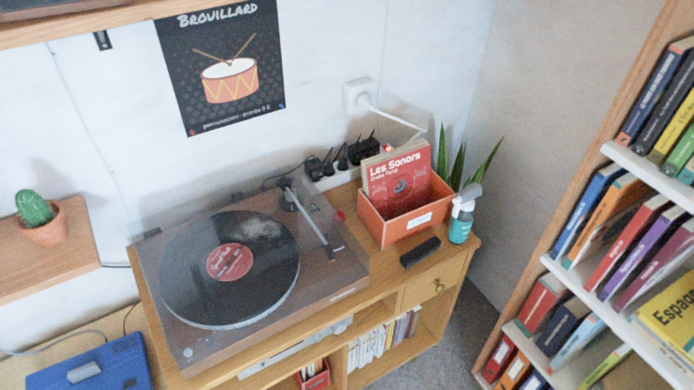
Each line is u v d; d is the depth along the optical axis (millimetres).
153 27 844
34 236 829
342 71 1146
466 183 1452
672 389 1069
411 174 1120
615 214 925
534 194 1413
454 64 1352
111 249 1126
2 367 1122
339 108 1222
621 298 924
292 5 960
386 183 1094
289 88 1094
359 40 1111
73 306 1181
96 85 857
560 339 1156
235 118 1067
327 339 1119
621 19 993
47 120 852
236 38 941
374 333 1340
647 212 794
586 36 1078
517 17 1232
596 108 1122
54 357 1142
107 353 1093
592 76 1101
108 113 903
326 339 1119
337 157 1346
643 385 1074
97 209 1032
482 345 1714
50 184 935
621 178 839
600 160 857
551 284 1124
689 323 884
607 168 858
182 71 926
